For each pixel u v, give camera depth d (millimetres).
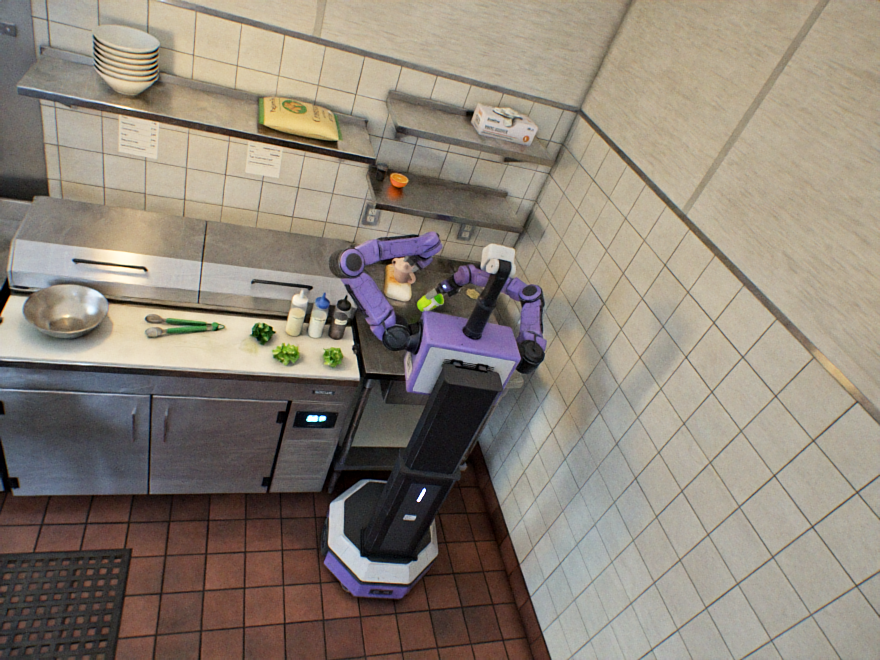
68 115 2214
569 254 2624
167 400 2125
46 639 2085
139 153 2360
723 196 1857
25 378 1927
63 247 2037
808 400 1539
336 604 2500
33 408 2014
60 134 2253
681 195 2025
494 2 2270
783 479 1584
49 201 2190
